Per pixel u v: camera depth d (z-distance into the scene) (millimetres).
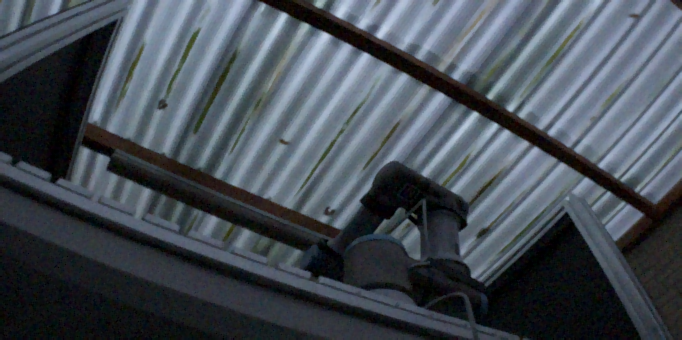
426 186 857
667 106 1961
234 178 2263
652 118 2013
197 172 2158
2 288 444
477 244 2459
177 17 1816
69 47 779
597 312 902
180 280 381
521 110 2027
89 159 2200
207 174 2185
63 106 913
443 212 834
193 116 2044
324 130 2095
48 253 350
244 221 2075
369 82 1935
